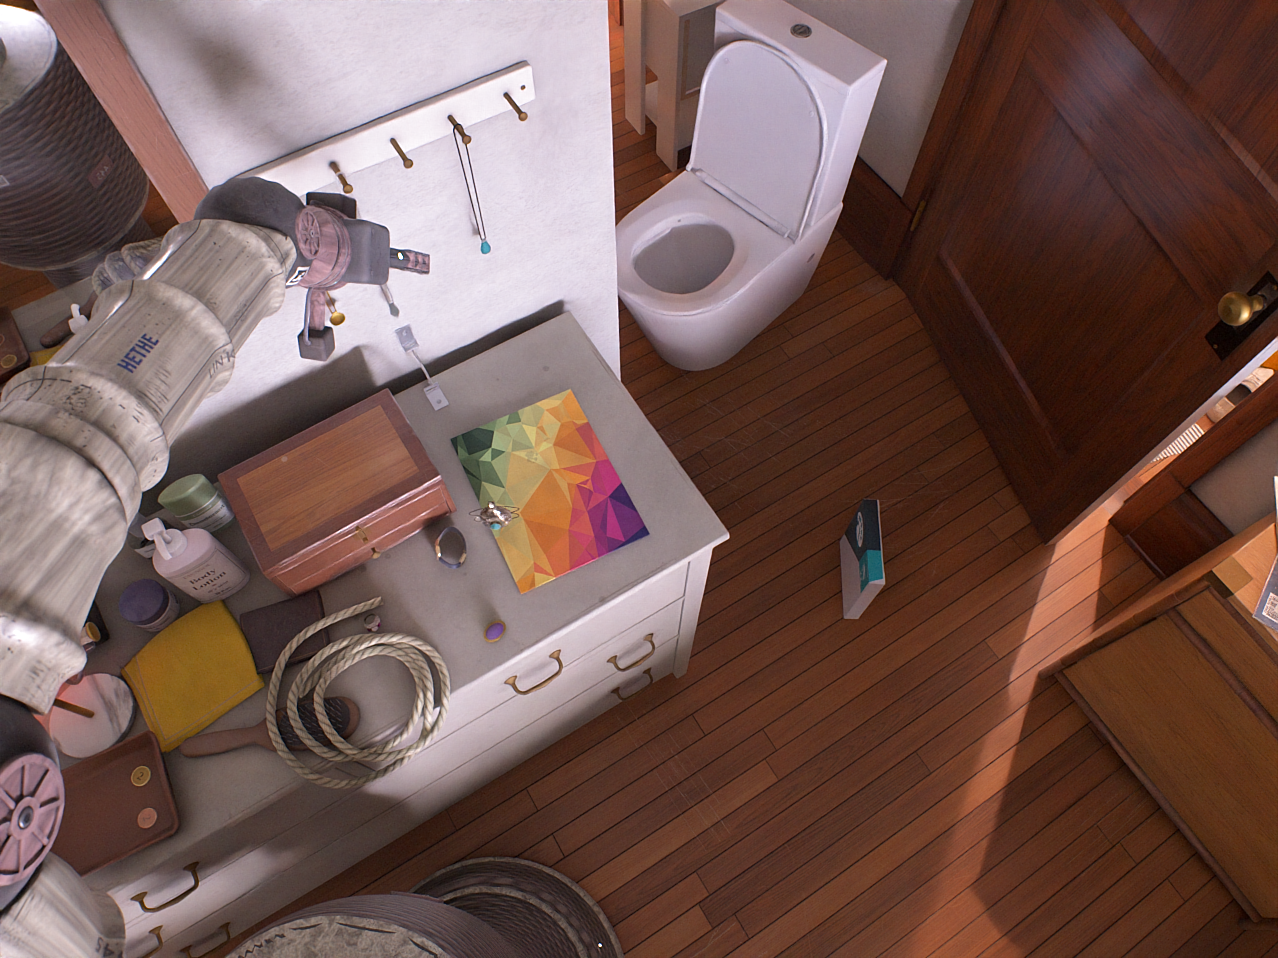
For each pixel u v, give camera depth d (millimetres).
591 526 1232
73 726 1086
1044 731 1944
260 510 1117
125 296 452
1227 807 1635
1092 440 1854
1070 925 1760
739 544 2151
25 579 332
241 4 787
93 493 360
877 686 1990
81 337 421
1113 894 1787
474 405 1328
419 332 1299
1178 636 1537
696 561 1301
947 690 1987
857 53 1761
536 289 1372
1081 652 1805
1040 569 2125
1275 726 1419
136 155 821
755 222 2092
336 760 1070
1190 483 1896
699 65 2439
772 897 1785
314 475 1141
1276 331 1335
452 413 1321
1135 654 1670
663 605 1404
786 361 2405
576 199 1256
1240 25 1261
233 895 1388
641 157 2765
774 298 2272
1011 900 1783
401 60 924
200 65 810
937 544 2155
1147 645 1625
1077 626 2058
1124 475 1784
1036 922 1763
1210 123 1353
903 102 2143
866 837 1840
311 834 1347
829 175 1948
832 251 2590
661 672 1839
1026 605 2082
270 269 539
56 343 948
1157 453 1714
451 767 1495
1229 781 1595
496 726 1438
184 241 506
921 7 1939
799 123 1847
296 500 1124
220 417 1207
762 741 1932
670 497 1258
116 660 1140
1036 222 1861
